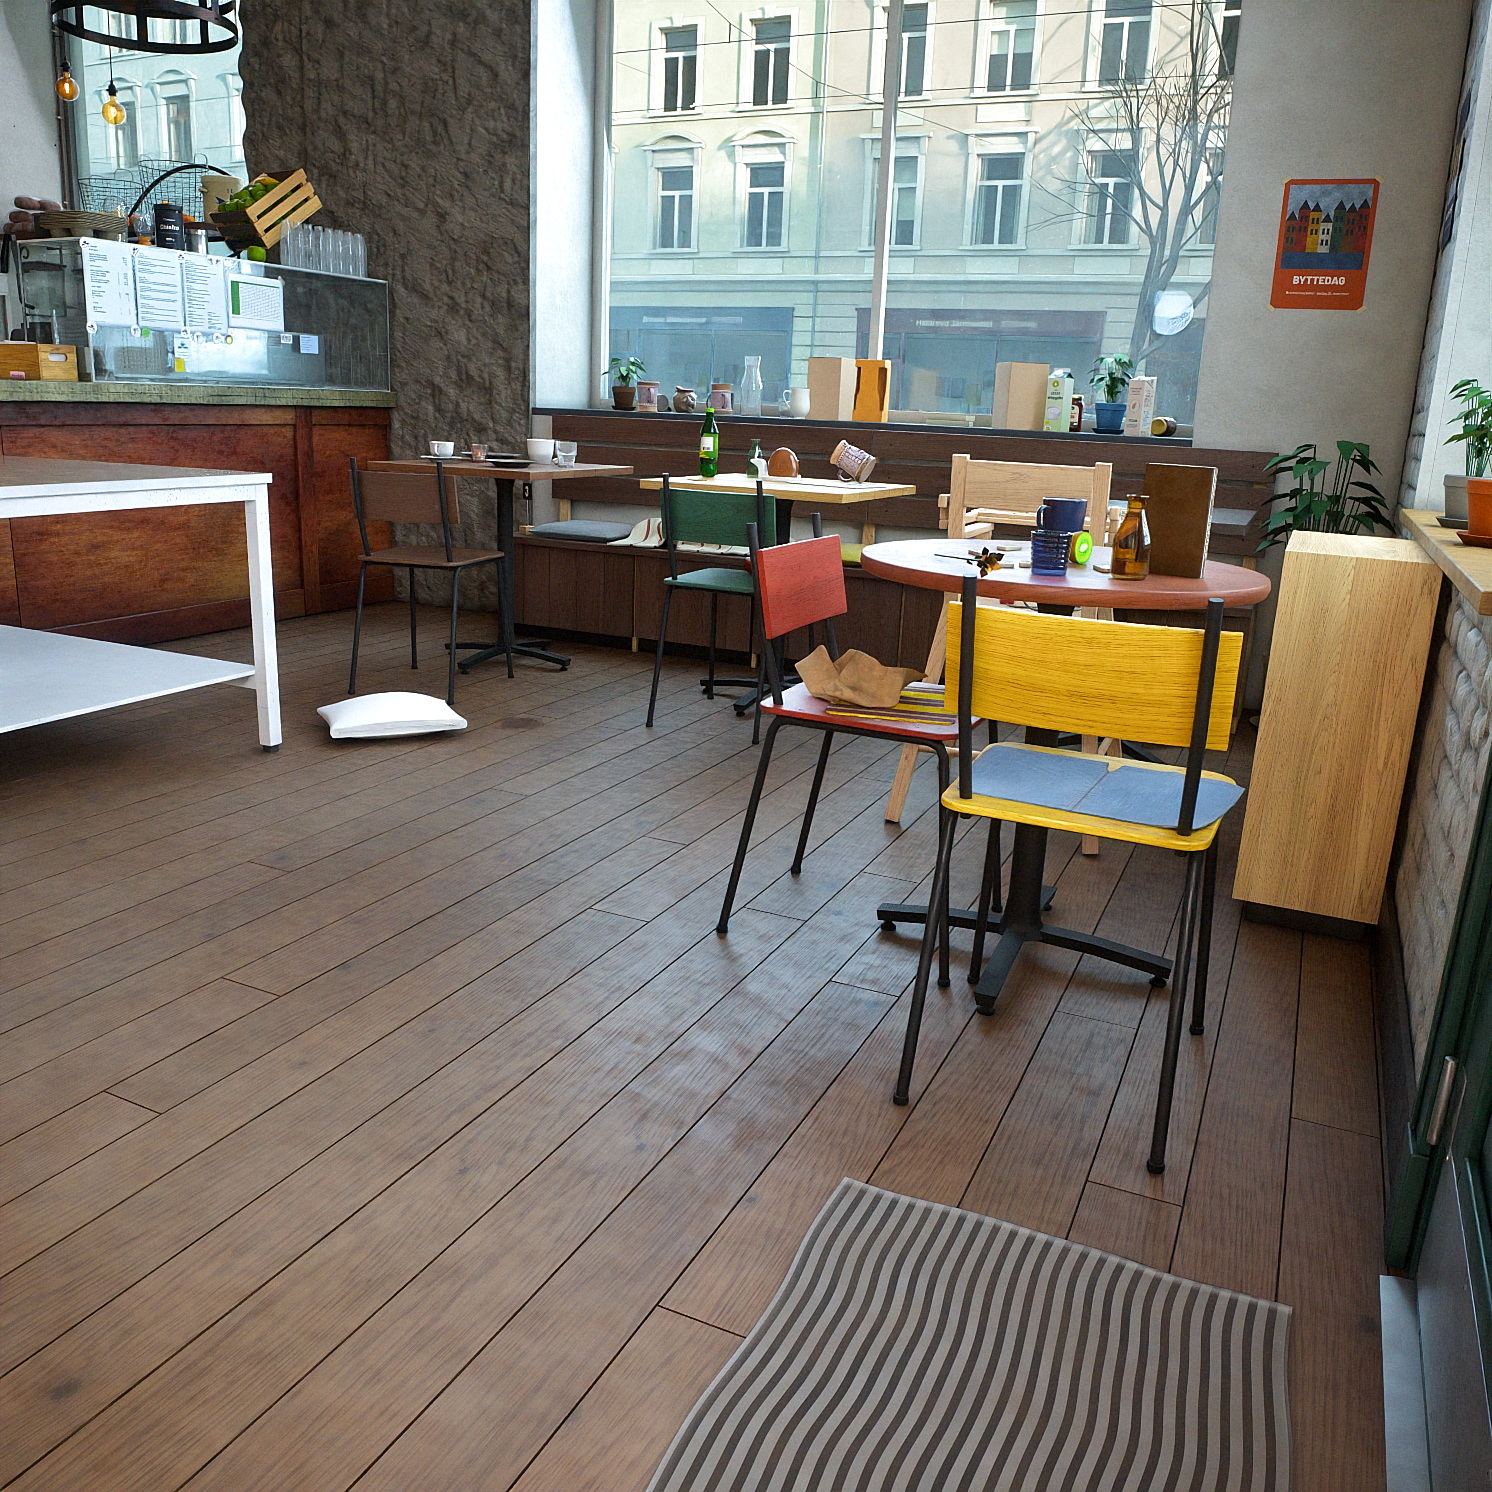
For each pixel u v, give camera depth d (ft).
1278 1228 5.104
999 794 5.799
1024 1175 5.417
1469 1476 3.282
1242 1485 3.786
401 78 17.626
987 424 16.933
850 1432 3.967
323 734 11.916
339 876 8.442
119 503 9.370
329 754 11.269
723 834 9.622
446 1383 4.112
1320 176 13.175
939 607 14.532
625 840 9.397
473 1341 4.309
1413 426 12.805
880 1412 4.054
